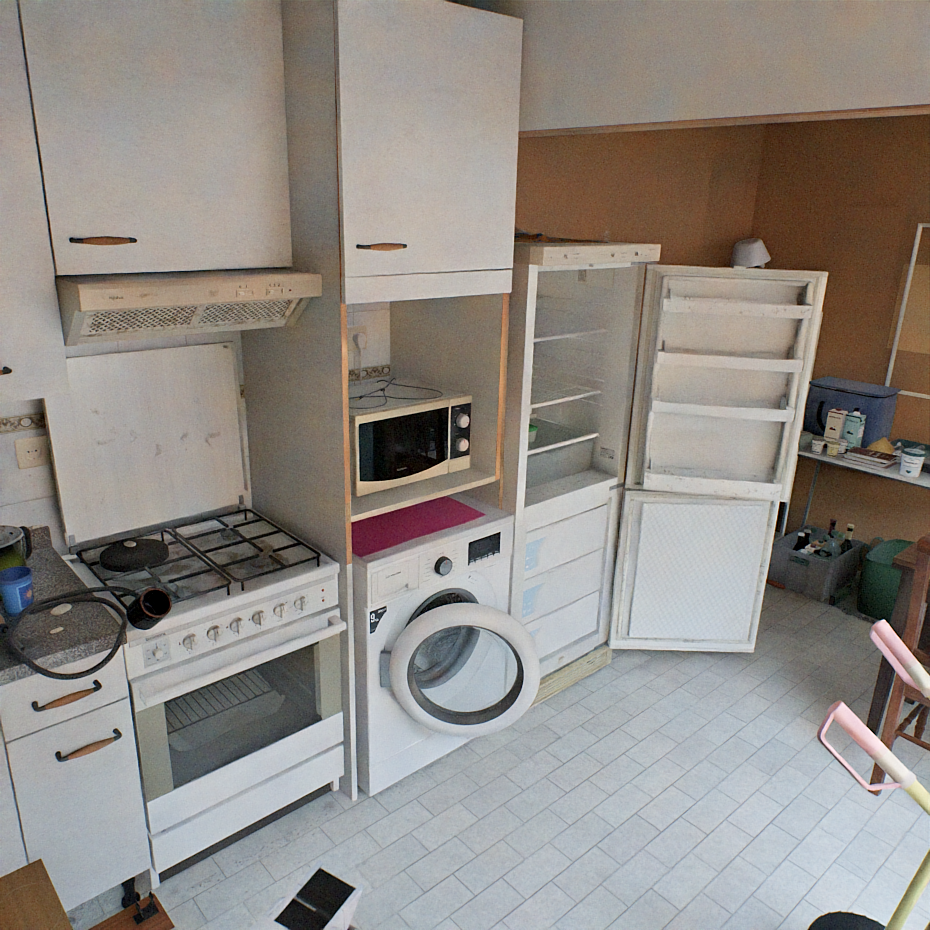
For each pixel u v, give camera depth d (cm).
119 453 222.5
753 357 270.0
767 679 318.2
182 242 189.0
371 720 237.8
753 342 268.8
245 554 226.1
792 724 290.6
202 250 192.8
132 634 182.6
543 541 277.9
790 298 262.2
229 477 247.2
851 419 365.7
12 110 159.2
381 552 226.5
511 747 274.1
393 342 280.2
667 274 266.9
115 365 216.7
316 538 231.0
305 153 195.3
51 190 167.6
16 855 177.2
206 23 179.7
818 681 317.8
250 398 246.0
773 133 407.6
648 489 292.6
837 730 288.0
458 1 228.7
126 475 225.2
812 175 397.0
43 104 162.5
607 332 286.6
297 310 208.8
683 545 299.2
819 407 385.4
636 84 190.0
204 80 182.7
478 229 218.1
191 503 240.4
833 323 403.5
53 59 161.7
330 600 221.9
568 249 236.3
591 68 198.8
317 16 180.5
